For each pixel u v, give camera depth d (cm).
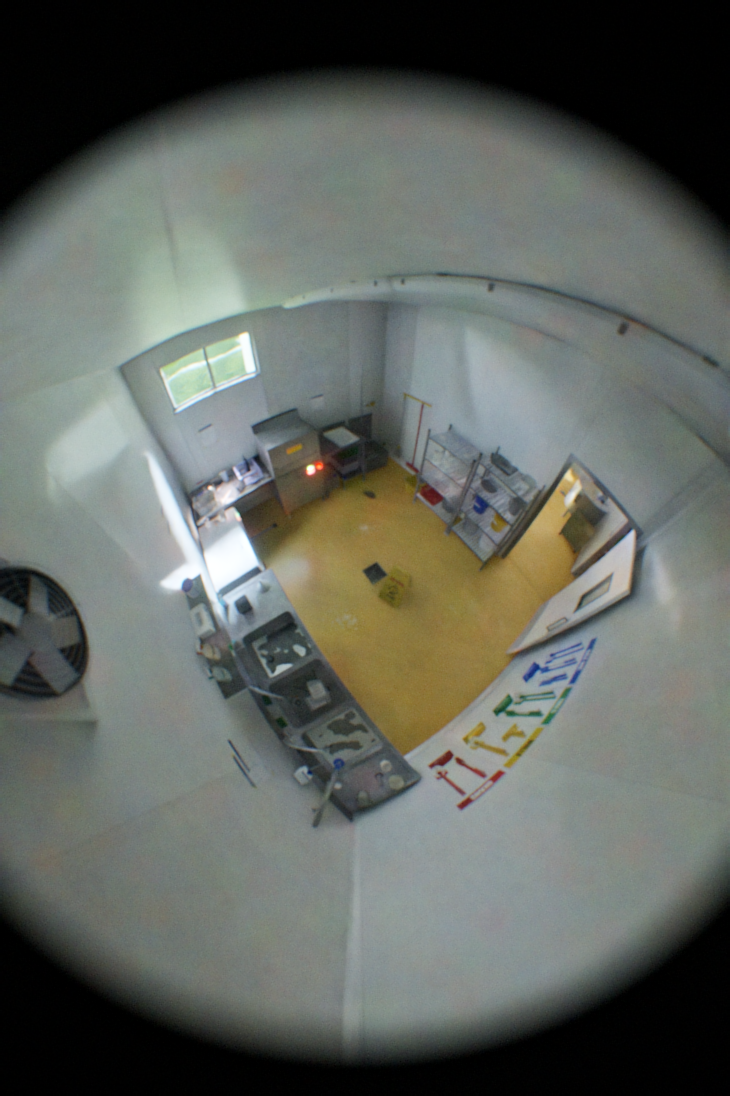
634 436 81.8
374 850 67.1
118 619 61.1
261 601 217.3
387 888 34.5
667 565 67.1
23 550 19.5
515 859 24.7
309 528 367.8
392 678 265.5
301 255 24.3
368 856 62.6
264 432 280.2
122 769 23.8
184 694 81.8
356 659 277.3
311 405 305.0
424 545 352.8
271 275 37.1
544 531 372.9
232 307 81.2
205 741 70.6
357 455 375.8
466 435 276.5
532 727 104.4
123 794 18.4
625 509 122.8
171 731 55.3
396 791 131.5
